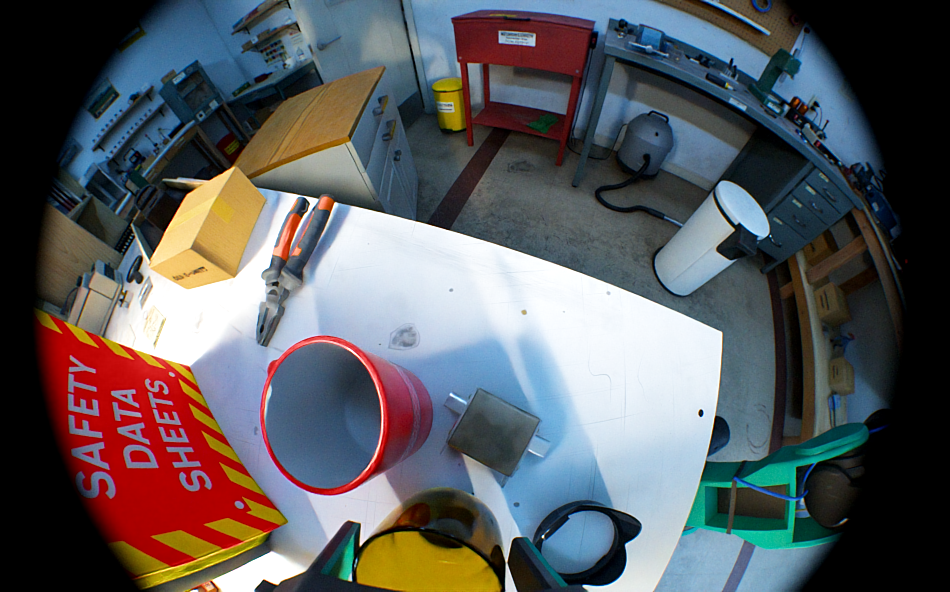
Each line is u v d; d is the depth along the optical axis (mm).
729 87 515
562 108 1537
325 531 145
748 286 1102
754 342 964
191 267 218
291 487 161
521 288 221
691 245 885
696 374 174
